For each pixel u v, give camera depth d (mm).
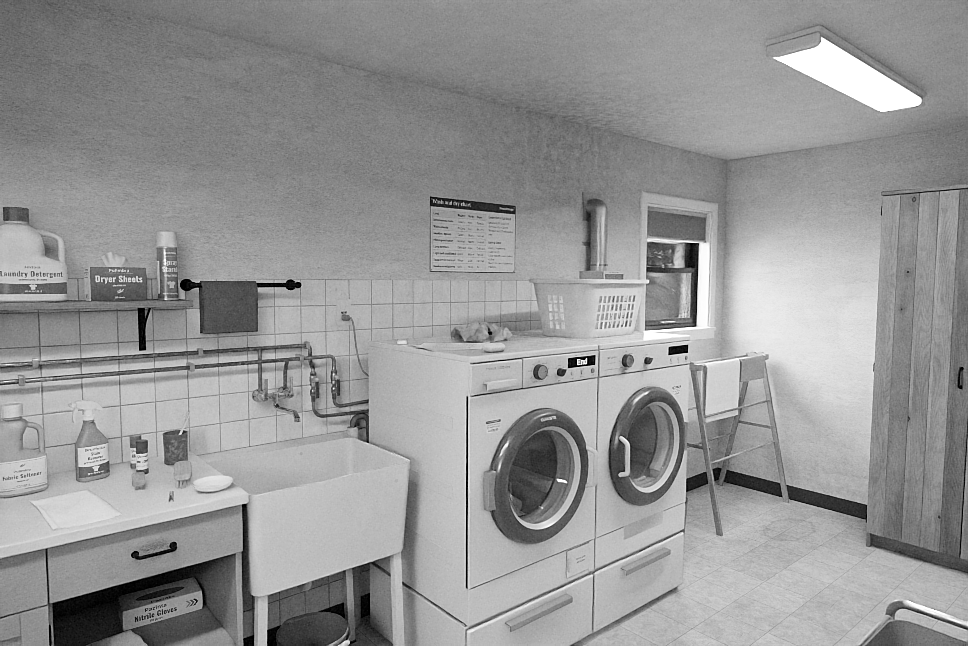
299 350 2602
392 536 2277
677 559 3096
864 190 4014
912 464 3457
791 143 4117
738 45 2409
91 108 2082
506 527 2269
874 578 3275
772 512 4200
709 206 4559
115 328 2164
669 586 3063
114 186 2138
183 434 2180
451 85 2928
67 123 2042
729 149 4317
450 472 2277
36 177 1997
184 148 2274
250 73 2410
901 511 3507
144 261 2210
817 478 4306
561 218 3577
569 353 2496
